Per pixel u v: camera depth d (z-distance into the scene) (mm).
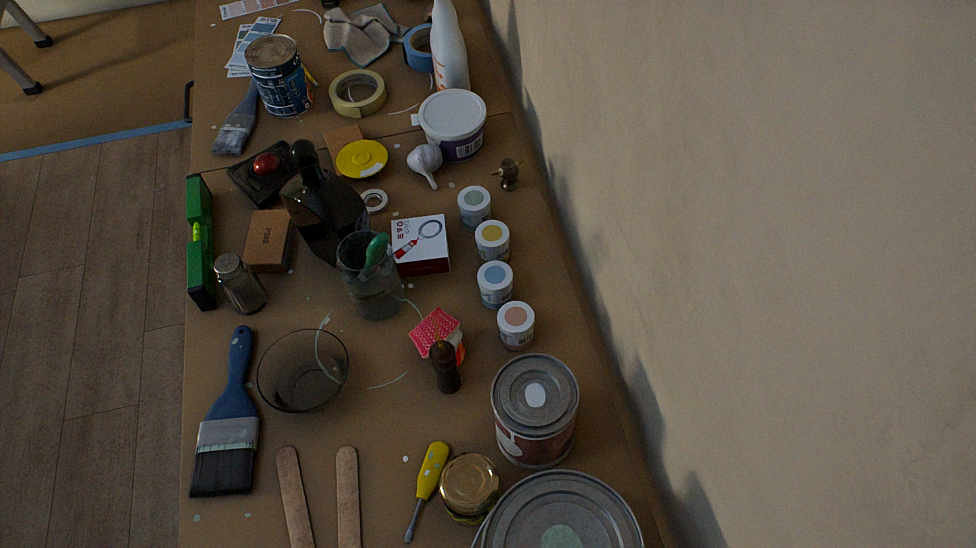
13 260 2044
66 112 2403
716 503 666
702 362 623
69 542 1575
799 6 367
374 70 1299
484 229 1004
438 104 1137
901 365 347
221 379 945
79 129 2352
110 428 1730
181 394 1775
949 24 273
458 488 774
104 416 1749
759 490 557
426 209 1102
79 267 2020
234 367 935
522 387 800
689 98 530
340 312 999
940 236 302
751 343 513
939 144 291
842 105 349
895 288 339
